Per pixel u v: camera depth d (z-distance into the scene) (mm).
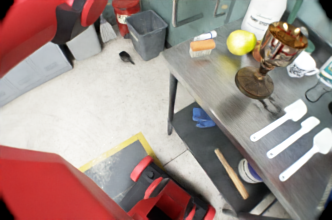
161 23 1582
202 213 923
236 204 874
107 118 1444
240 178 941
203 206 954
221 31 676
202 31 1222
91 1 211
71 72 1697
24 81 1463
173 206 534
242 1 816
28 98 1540
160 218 490
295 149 436
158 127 1408
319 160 418
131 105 1510
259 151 435
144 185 1030
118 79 1652
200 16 1112
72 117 1445
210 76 557
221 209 1112
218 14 927
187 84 543
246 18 620
